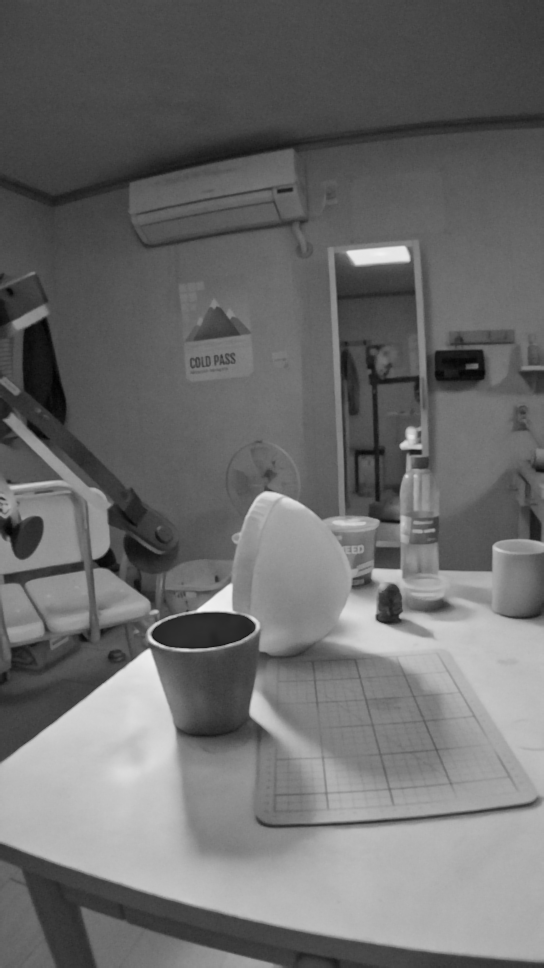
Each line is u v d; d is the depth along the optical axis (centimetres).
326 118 221.9
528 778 41.0
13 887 108.9
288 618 62.7
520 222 223.8
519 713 51.6
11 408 34.1
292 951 35.2
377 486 251.8
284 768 45.8
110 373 298.1
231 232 264.9
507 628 72.5
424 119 221.0
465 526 254.2
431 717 52.2
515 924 27.7
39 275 287.9
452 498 254.1
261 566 63.2
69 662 234.2
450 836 36.2
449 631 73.4
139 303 286.3
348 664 65.3
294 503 68.7
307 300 259.5
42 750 49.2
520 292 229.5
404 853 35.1
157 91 191.5
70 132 216.4
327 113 217.2
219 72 181.5
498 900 29.7
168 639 56.6
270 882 33.3
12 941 93.7
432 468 254.8
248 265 265.2
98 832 38.3
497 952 25.9
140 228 262.5
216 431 284.5
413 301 233.4
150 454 298.3
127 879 33.6
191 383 284.5
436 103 206.0
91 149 236.0
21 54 154.5
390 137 232.9
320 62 177.1
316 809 40.2
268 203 240.6
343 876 33.4
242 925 30.4
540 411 235.5
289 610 62.5
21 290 34.7
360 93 199.9
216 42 162.1
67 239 293.7
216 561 289.8
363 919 29.7
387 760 45.9
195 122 220.3
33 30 143.0
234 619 58.2
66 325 302.2
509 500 246.1
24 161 237.8
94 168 257.8
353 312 242.1
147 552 37.0
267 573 62.8
